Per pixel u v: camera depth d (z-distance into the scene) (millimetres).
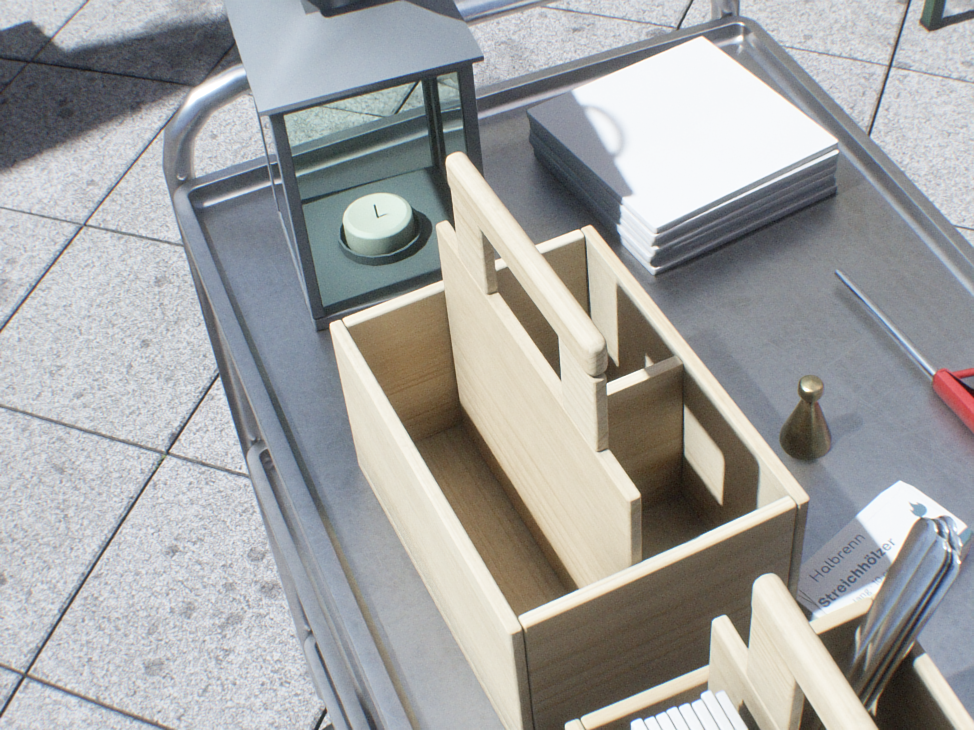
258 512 2085
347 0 932
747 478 821
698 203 1057
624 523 734
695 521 914
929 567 679
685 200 1060
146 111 2753
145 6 3010
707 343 1025
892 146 2520
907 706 724
